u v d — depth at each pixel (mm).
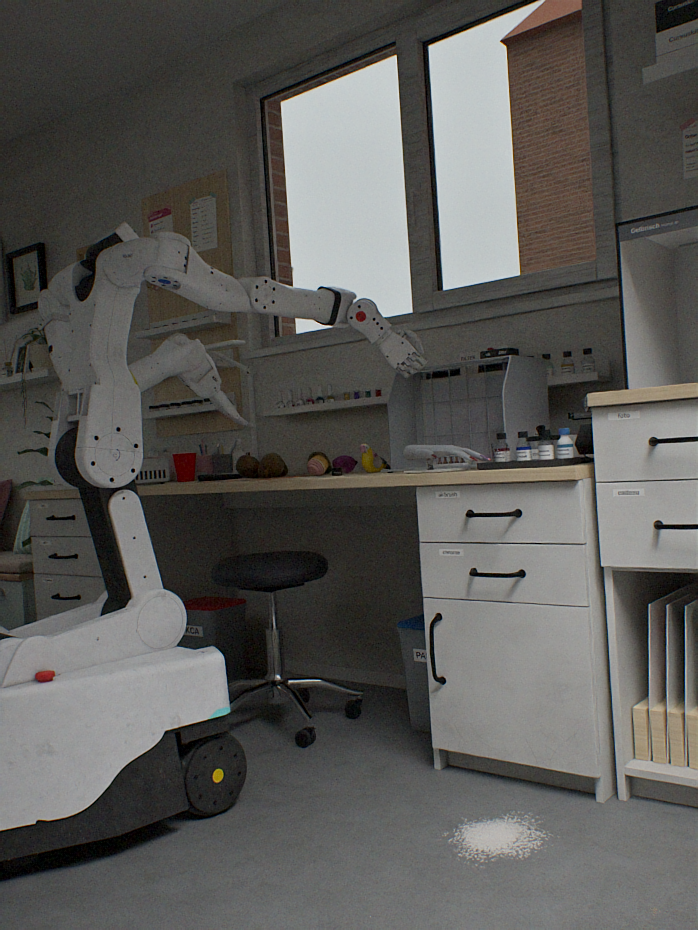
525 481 2014
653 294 2230
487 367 2633
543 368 2514
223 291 2077
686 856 1700
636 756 2013
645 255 2196
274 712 2849
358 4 3033
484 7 2783
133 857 1849
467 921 1516
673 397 1832
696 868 1651
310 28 3170
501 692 2098
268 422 3391
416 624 2532
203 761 2008
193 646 3146
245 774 2087
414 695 2559
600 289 2529
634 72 2458
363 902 1602
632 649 2047
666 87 2236
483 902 1575
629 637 2036
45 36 3378
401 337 2408
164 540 3253
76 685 1854
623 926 1470
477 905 1566
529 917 1516
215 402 2568
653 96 2429
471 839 1831
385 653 3093
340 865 1753
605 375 2537
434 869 1711
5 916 1637
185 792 1943
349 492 3096
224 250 3479
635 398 1881
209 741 2024
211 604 3123
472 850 1781
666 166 2416
